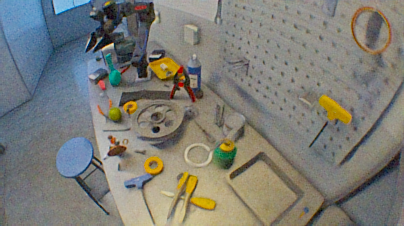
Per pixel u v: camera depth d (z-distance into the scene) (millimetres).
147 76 950
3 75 1490
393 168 208
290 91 464
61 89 2307
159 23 1173
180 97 838
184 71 712
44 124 1718
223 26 603
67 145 868
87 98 2131
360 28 218
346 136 332
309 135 447
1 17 1022
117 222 1034
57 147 1487
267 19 430
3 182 928
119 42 995
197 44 848
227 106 796
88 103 2053
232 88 743
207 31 733
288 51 437
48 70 2878
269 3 397
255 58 562
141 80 931
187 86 752
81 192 1169
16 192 928
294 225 392
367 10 165
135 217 423
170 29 1051
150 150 612
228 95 789
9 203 787
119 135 656
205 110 774
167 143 639
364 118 286
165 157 593
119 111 699
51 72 2790
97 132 660
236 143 614
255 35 496
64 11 3647
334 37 285
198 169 561
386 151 231
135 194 481
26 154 1324
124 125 697
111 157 577
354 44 247
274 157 591
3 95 1621
